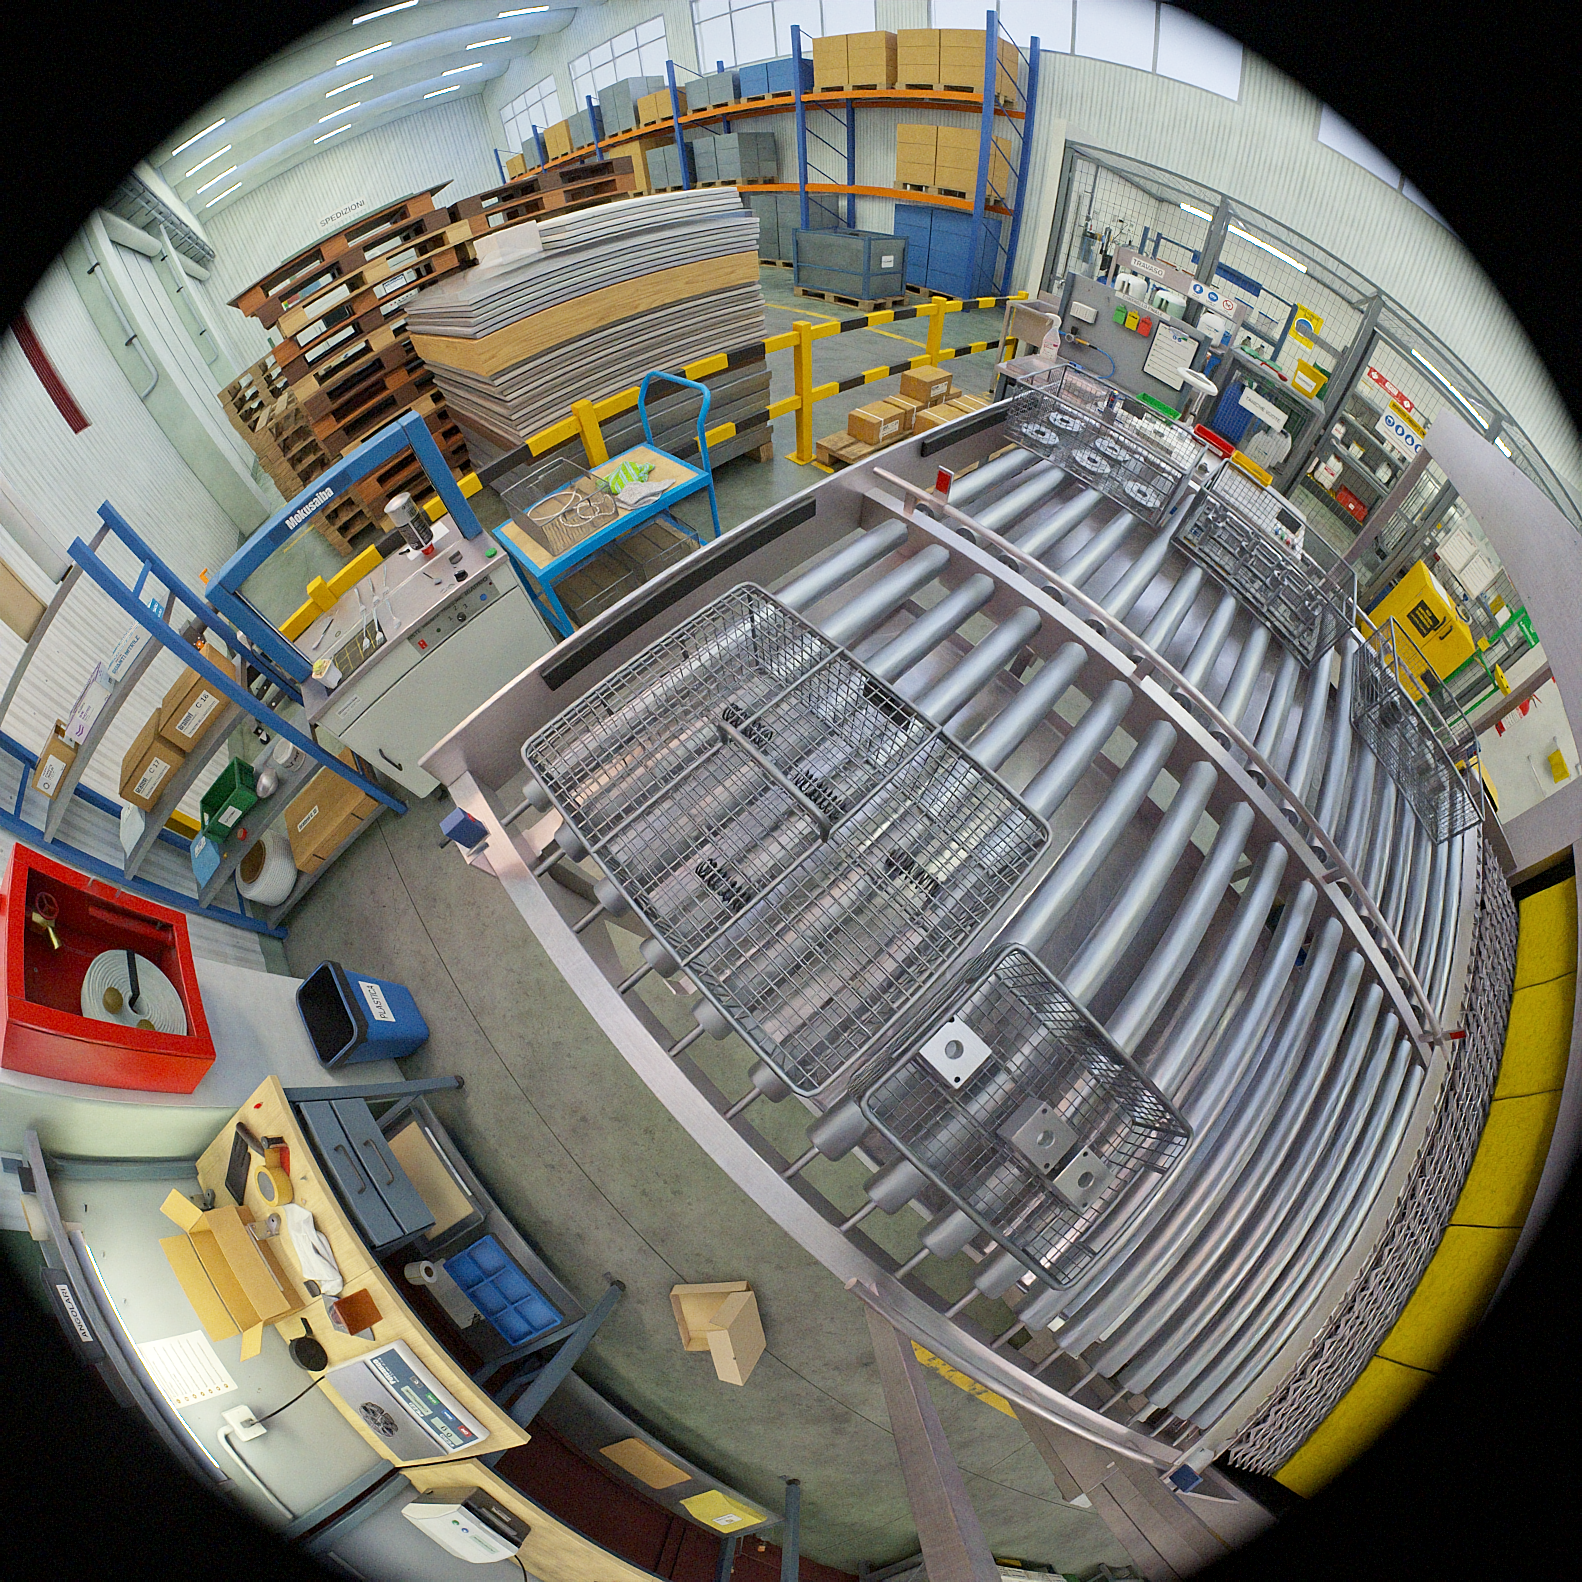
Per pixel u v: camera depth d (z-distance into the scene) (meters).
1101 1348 0.300
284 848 1.663
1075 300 1.514
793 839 0.568
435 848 1.888
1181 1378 0.224
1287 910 0.494
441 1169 1.181
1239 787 0.561
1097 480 0.796
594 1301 1.180
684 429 2.231
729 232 1.424
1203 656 0.642
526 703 0.644
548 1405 0.807
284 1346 0.386
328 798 1.755
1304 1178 0.315
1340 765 0.549
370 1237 0.715
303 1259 0.543
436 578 1.391
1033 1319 0.326
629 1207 1.340
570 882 0.787
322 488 0.947
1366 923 0.455
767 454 2.731
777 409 2.306
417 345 1.714
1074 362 1.817
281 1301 0.421
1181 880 0.673
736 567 0.749
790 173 4.348
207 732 1.072
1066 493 1.062
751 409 2.380
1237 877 1.448
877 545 0.755
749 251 1.553
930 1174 0.332
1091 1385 0.365
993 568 0.729
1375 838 0.505
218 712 1.085
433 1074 1.526
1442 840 0.434
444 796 1.970
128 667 0.701
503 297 1.188
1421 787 0.498
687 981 0.678
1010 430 0.898
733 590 0.513
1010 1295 0.758
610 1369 1.046
